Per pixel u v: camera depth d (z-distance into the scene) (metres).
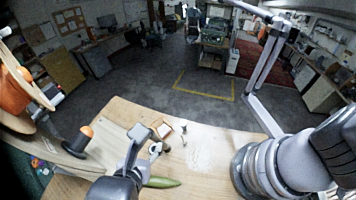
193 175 0.256
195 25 3.109
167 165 0.268
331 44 1.507
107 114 0.356
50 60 0.676
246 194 0.190
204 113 1.399
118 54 2.440
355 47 0.942
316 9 1.710
